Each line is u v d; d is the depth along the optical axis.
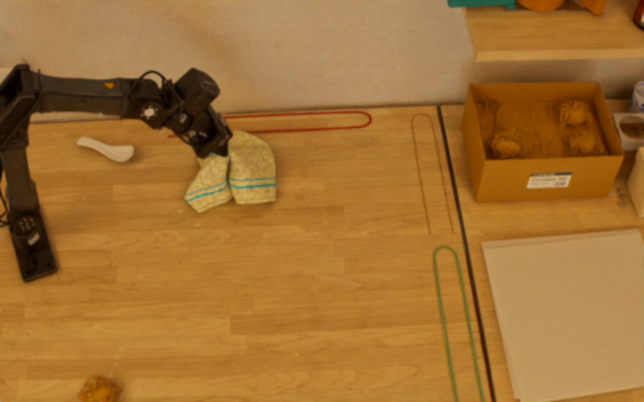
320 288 1.663
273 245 1.725
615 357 1.566
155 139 1.897
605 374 1.543
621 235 1.748
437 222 1.771
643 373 1.543
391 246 1.730
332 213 1.779
